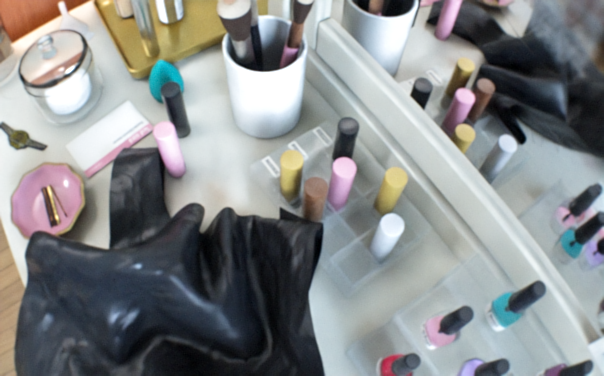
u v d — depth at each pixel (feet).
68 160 1.628
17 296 3.800
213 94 1.777
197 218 1.375
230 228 1.402
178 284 1.163
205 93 1.779
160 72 1.618
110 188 1.483
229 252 1.340
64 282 1.198
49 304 1.305
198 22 1.944
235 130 1.703
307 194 1.315
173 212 1.546
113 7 1.996
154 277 1.154
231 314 1.238
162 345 1.303
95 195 1.565
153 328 1.326
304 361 1.201
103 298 1.202
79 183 1.523
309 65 1.736
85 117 1.718
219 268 1.305
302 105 1.763
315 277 1.458
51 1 2.212
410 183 1.528
